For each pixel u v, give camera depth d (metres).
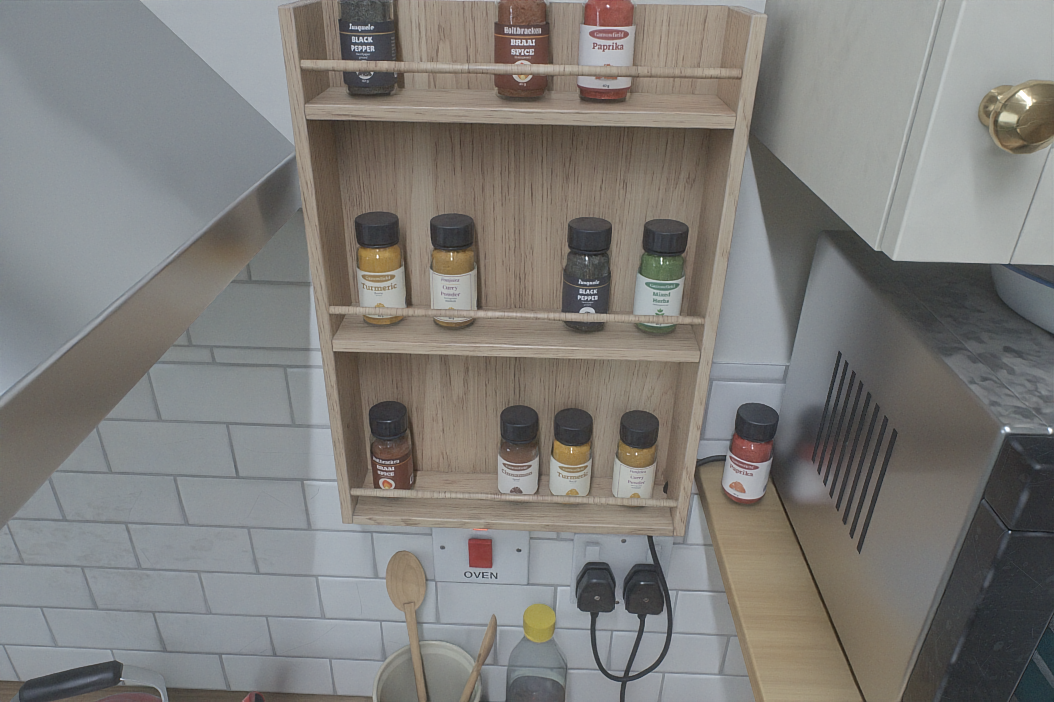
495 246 0.721
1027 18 0.330
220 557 0.939
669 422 0.809
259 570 0.947
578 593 0.901
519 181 0.689
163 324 0.439
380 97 0.613
